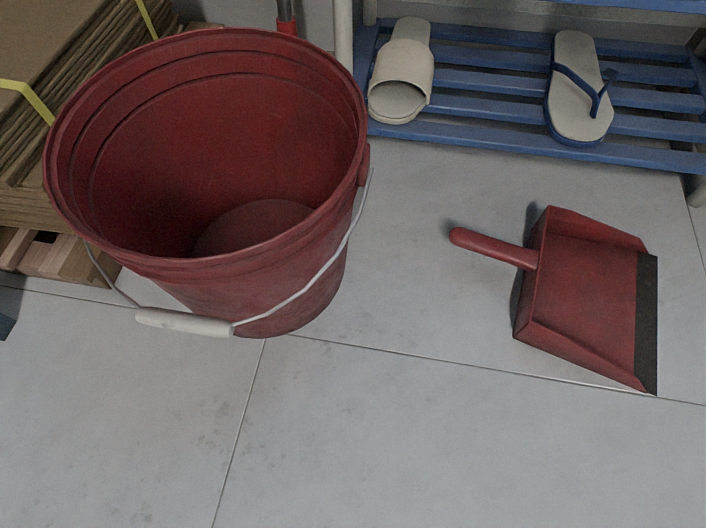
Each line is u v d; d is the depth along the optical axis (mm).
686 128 586
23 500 450
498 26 722
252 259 316
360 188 654
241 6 773
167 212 528
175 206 540
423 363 517
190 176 541
